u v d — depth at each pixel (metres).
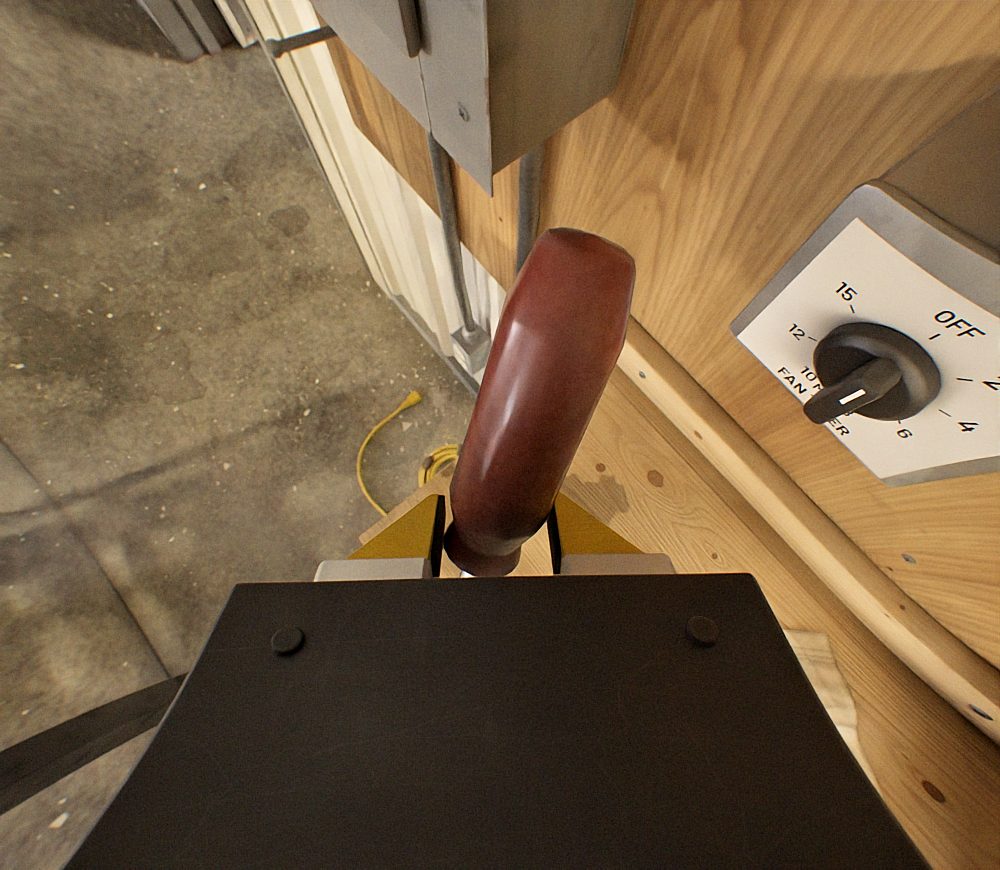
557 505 0.166
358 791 0.085
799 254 0.198
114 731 0.651
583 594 0.116
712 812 0.083
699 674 0.101
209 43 1.683
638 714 0.095
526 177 0.389
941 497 0.294
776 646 0.106
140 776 0.088
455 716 0.094
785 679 0.100
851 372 0.195
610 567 0.138
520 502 0.138
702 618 0.109
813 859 0.080
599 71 0.268
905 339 0.183
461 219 0.608
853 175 0.219
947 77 0.187
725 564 0.426
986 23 0.179
